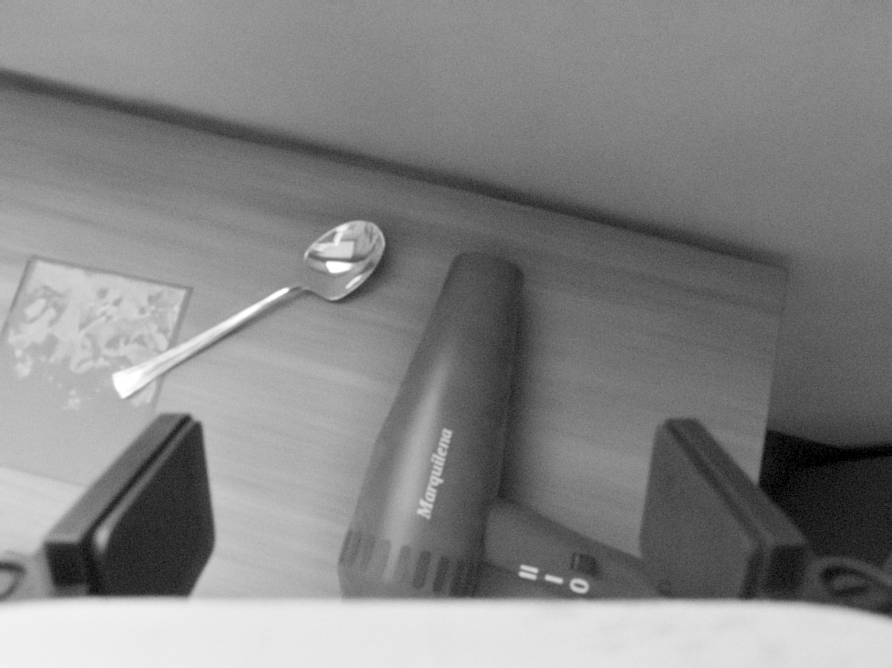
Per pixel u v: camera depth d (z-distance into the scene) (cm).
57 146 46.1
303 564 38.8
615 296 42.5
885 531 78.0
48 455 40.6
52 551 7.7
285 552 38.9
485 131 39.3
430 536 31.2
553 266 43.1
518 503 39.4
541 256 43.3
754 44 26.5
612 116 34.3
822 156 32.5
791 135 31.6
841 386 71.4
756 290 42.4
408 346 41.9
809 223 39.3
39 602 6.9
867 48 25.0
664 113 32.8
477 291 37.1
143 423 41.0
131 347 42.3
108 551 8.0
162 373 41.7
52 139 46.3
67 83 48.0
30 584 7.2
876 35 24.2
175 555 10.2
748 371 41.1
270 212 44.5
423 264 43.3
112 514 8.4
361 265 42.6
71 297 43.2
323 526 39.3
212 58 39.2
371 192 44.7
